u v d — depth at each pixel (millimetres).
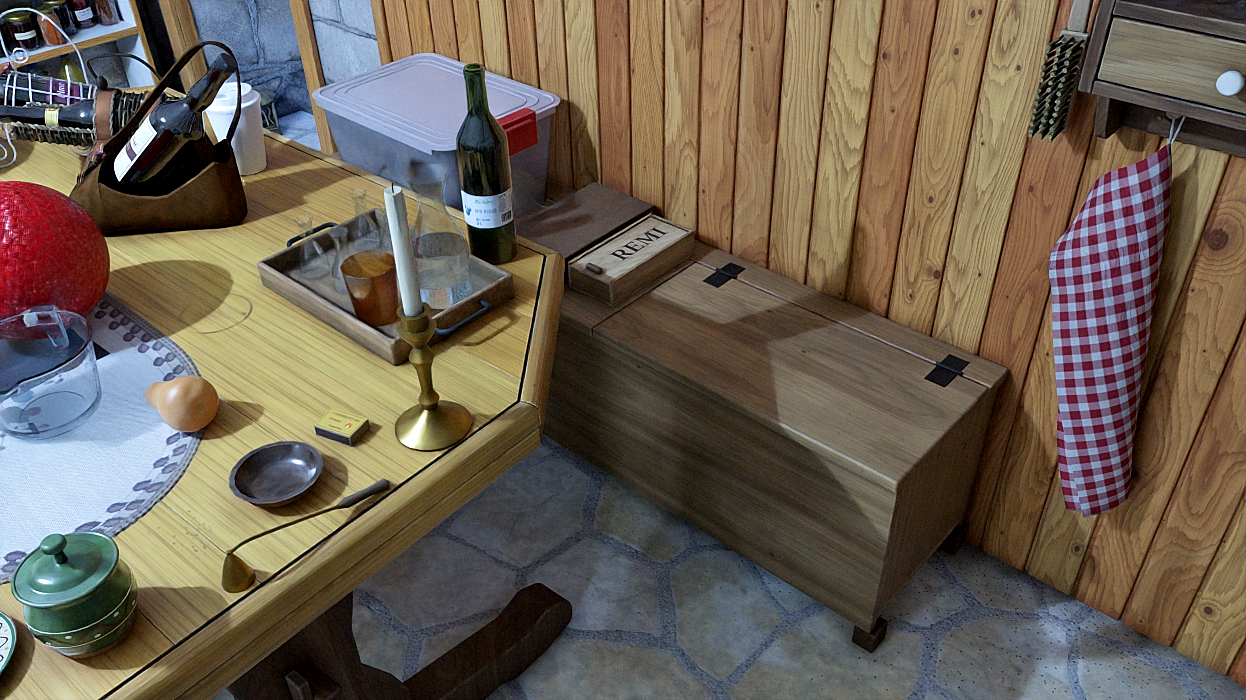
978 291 1791
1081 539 1886
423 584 2024
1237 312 1506
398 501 1140
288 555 1077
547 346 1382
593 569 2046
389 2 2574
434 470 1178
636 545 2096
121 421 1260
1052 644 1877
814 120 1860
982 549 2067
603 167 2311
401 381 1316
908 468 1613
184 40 3509
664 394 1928
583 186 2390
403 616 1961
